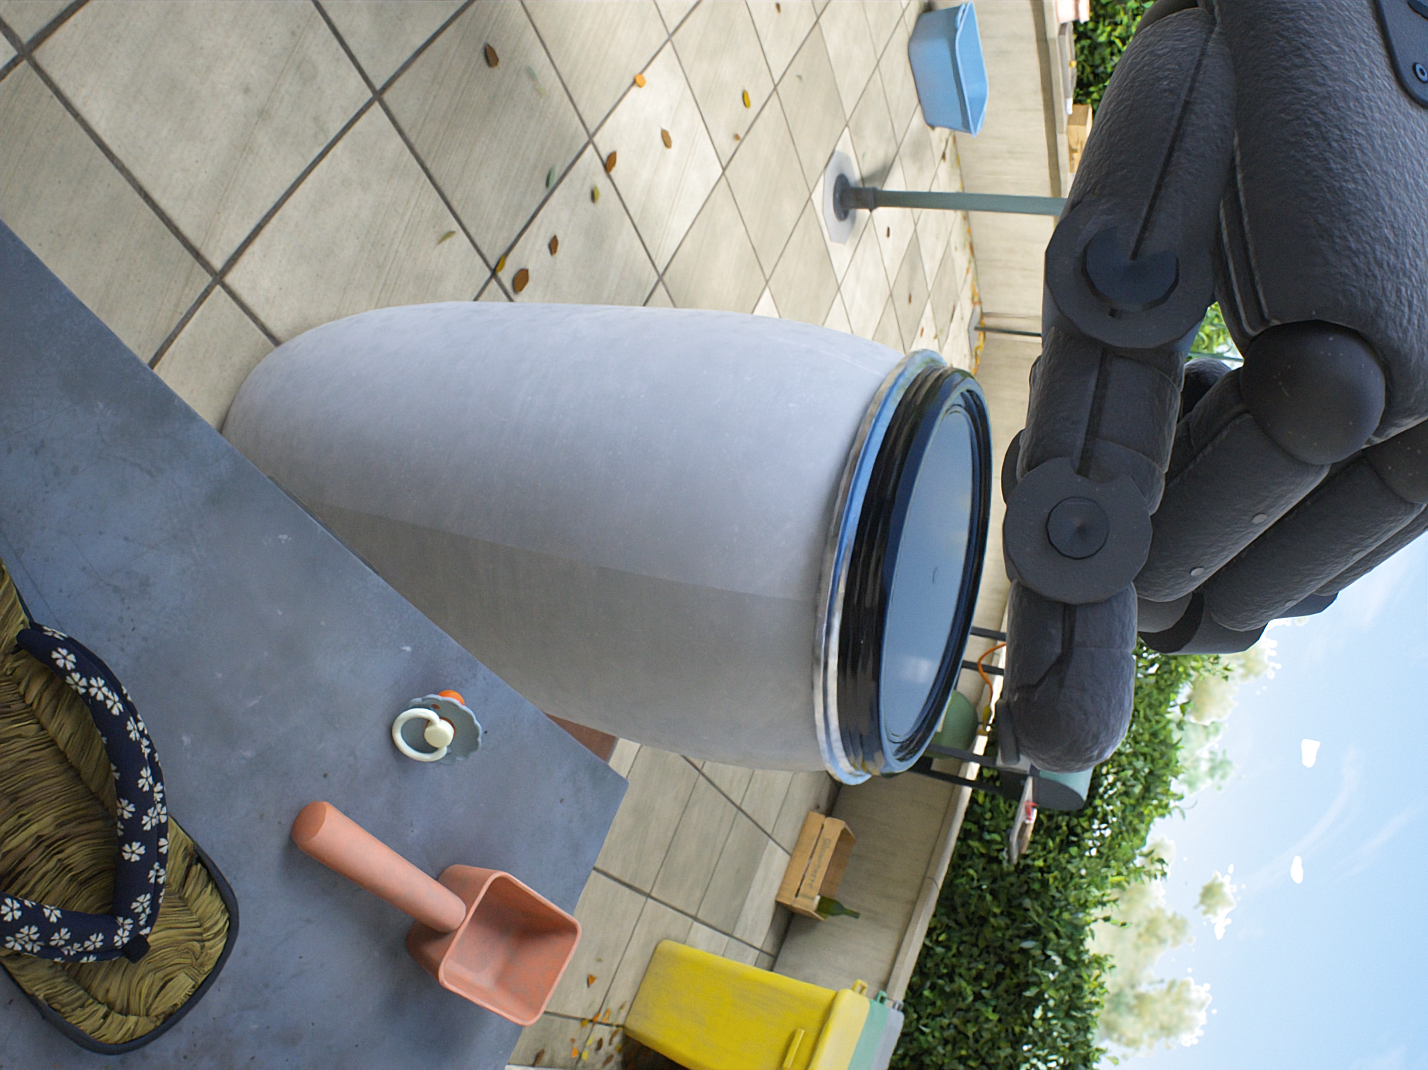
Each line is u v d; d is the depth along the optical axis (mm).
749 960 3460
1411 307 89
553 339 933
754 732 832
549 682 913
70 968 273
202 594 334
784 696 793
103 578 293
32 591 267
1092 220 109
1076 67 3924
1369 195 89
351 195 1290
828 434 776
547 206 1701
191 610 330
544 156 1663
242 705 358
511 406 887
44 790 260
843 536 740
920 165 3680
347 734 415
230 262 1133
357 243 1322
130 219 983
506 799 536
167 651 322
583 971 2314
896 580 792
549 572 841
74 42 846
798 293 2790
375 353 1022
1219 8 102
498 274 1620
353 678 414
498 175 1565
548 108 1641
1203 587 132
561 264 1774
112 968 288
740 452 779
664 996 2573
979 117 3648
